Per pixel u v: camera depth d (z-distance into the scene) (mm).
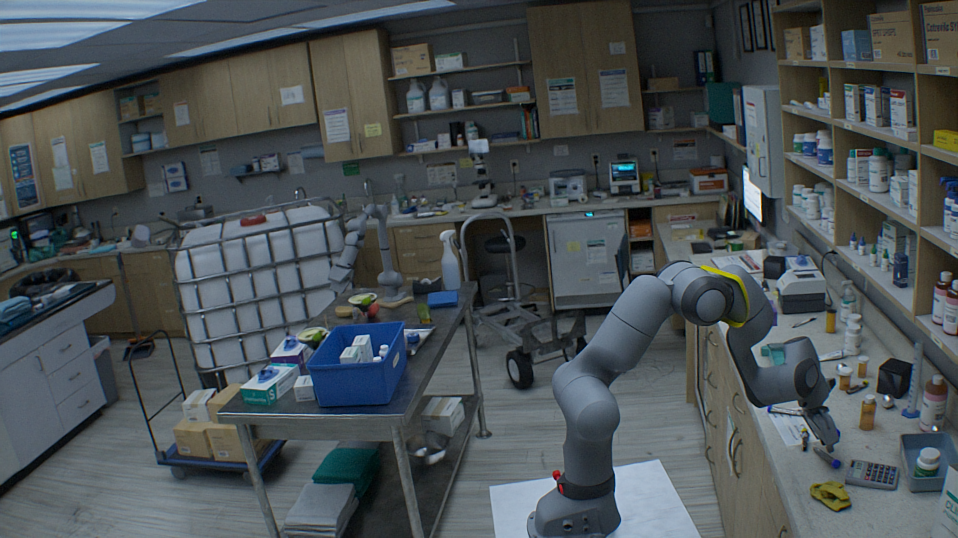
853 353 2211
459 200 6038
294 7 4045
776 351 2320
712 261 3500
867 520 1376
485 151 5585
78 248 6334
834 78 2095
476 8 5577
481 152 5594
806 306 2647
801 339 1600
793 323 2581
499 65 5441
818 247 3133
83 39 3188
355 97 5617
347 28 5791
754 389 1607
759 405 1618
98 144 6139
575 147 5772
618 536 1510
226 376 4556
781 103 2806
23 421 3762
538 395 4351
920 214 1503
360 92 5599
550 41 5247
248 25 4433
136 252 6052
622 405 4065
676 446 3522
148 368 5534
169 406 4735
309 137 6119
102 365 4741
